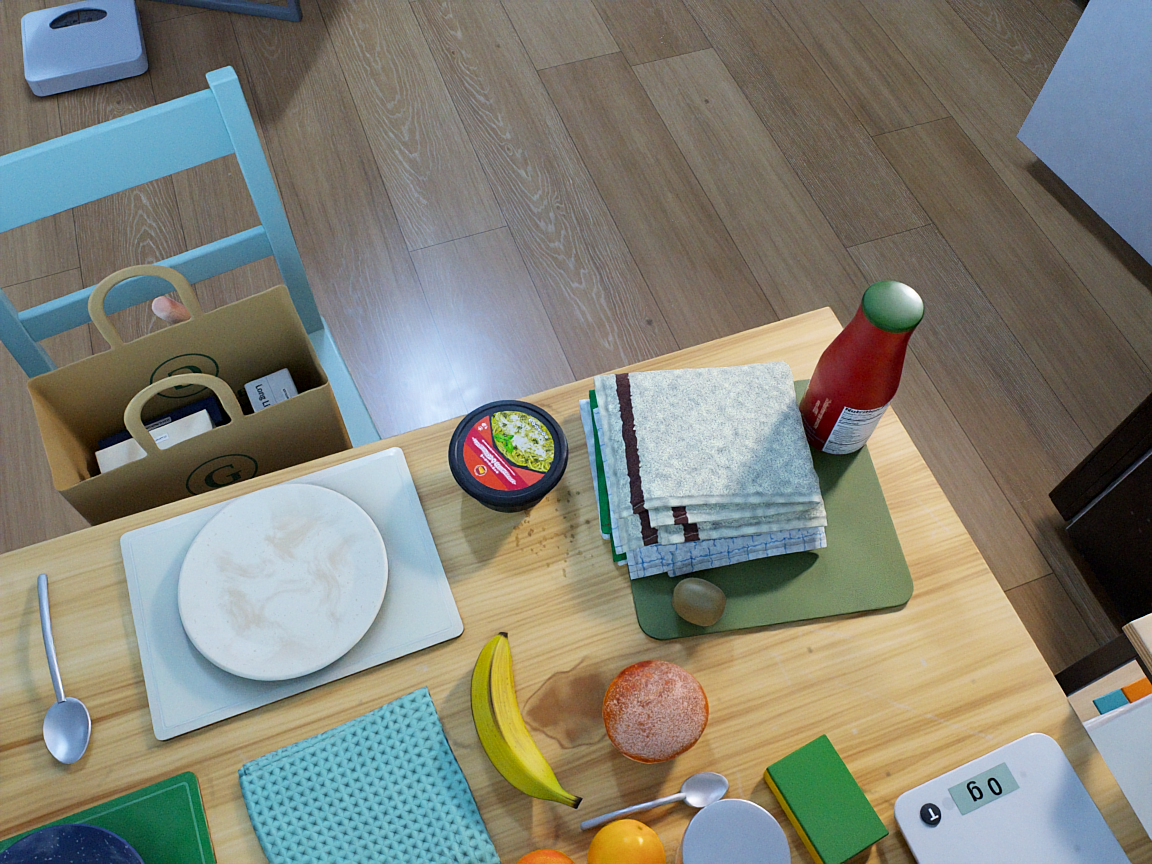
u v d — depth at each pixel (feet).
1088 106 6.552
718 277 6.792
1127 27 6.039
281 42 7.943
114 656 2.910
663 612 2.992
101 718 2.818
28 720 2.810
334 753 2.765
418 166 7.270
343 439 3.858
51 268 6.748
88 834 2.462
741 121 7.563
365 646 2.919
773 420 3.123
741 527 2.977
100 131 3.508
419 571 3.041
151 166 3.701
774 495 2.991
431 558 3.063
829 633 2.983
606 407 3.196
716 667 2.925
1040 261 6.920
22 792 2.711
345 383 4.567
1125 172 6.510
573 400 3.382
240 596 2.961
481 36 8.010
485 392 6.296
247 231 4.167
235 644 2.879
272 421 3.544
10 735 2.788
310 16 8.110
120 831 2.647
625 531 3.016
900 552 3.102
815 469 3.246
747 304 6.680
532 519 3.157
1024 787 2.705
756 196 7.175
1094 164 6.709
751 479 3.017
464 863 2.602
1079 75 6.511
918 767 2.787
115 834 2.445
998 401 6.326
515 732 2.715
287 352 4.075
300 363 4.179
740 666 2.928
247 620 2.924
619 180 7.231
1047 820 2.662
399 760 2.763
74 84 7.580
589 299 6.679
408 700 2.846
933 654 2.954
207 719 2.804
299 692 2.851
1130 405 6.328
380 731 2.798
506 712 2.744
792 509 2.987
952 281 6.813
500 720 2.720
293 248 4.281
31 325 3.963
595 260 6.849
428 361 6.407
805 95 7.723
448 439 3.298
